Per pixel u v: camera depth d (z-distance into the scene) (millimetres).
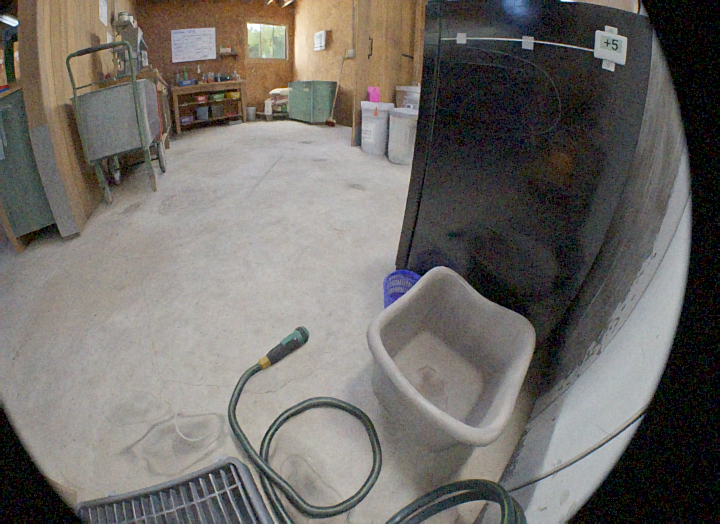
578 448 114
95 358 417
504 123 396
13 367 249
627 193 276
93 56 1190
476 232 512
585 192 274
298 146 2522
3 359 241
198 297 691
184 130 4130
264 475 292
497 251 469
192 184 1555
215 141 2898
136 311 596
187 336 559
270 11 4207
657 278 109
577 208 293
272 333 604
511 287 445
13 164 562
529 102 337
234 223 1106
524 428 303
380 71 2326
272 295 728
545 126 321
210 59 3957
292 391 466
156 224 1067
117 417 316
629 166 188
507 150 405
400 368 510
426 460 319
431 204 617
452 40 437
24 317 404
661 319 79
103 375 387
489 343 442
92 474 186
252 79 4637
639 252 174
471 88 438
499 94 387
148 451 283
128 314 578
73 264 715
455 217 558
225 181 1598
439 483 273
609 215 235
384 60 2300
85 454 211
